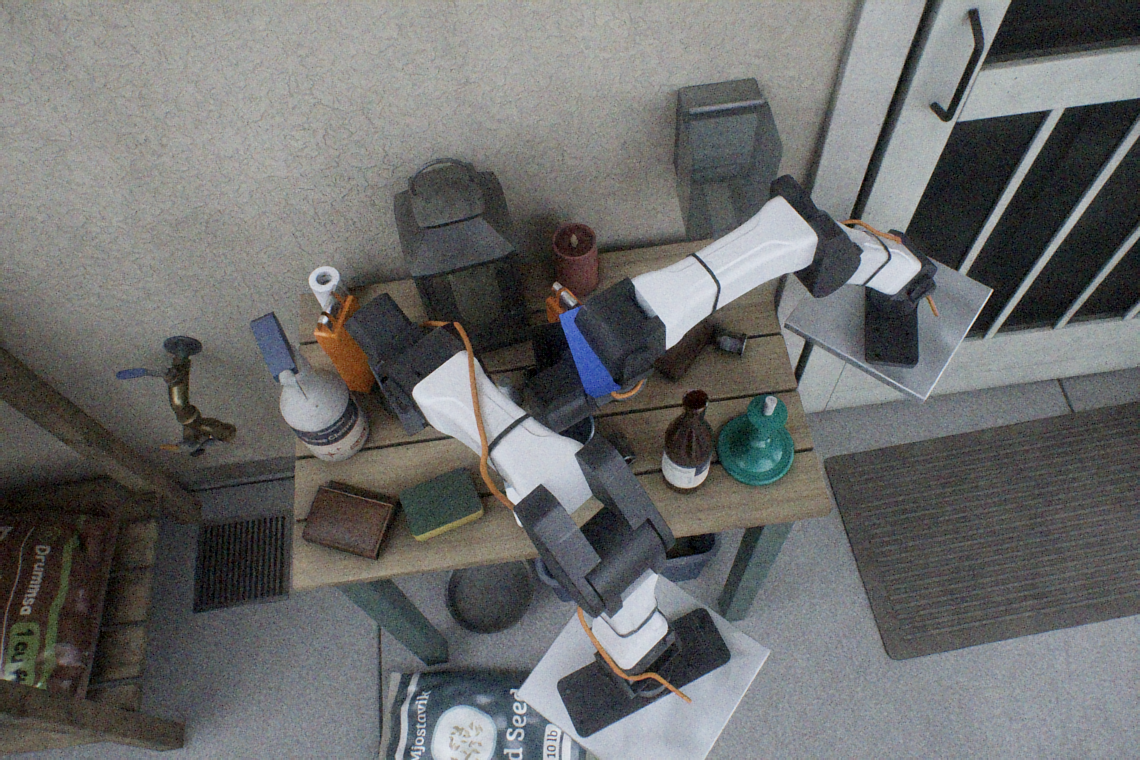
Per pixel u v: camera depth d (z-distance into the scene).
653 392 1.233
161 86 1.001
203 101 1.028
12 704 1.258
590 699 1.020
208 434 1.487
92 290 1.310
